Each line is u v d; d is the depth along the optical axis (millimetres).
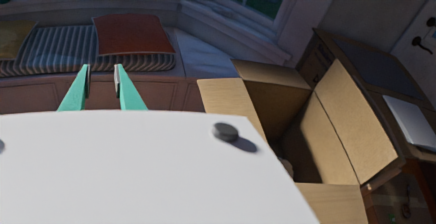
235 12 1227
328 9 897
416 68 1079
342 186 688
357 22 924
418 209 885
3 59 1126
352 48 932
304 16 971
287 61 1198
